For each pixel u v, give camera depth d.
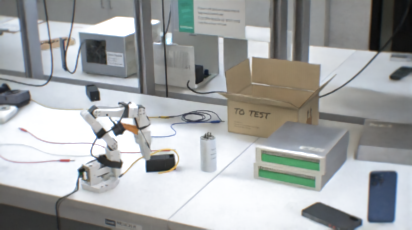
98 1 6.202
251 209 2.002
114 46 3.151
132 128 2.145
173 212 1.998
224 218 1.958
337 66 3.269
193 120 2.672
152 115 2.734
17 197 2.205
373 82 3.035
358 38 5.377
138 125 2.146
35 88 3.087
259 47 3.619
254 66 2.647
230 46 3.183
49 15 6.491
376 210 1.903
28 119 2.730
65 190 2.148
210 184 2.158
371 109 2.729
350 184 2.134
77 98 2.947
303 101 2.592
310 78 2.553
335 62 3.330
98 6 6.219
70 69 3.343
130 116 2.117
